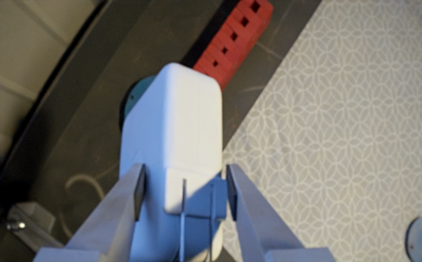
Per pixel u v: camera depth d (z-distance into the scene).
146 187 0.173
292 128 0.513
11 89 0.404
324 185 0.504
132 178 0.152
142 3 0.513
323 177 0.505
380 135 0.508
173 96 0.168
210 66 0.474
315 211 0.502
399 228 0.495
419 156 0.503
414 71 0.515
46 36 0.418
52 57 0.457
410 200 0.498
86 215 0.511
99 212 0.118
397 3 0.526
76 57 0.438
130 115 0.219
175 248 0.150
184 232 0.154
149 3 0.532
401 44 0.520
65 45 0.468
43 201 0.515
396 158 0.504
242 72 0.523
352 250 0.495
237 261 0.499
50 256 0.083
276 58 0.524
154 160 0.168
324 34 0.524
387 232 0.495
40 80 0.460
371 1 0.527
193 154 0.166
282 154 0.510
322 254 0.091
